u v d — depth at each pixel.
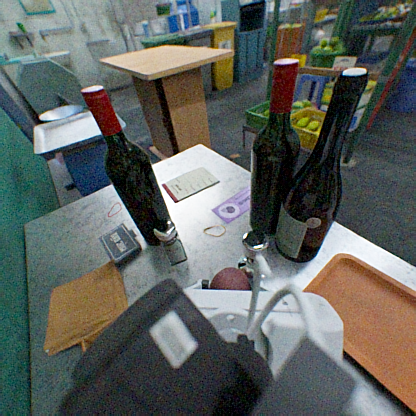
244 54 3.738
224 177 0.595
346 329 0.300
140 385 0.065
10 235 0.485
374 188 1.604
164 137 2.029
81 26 4.526
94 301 0.367
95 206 0.570
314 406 0.059
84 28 4.565
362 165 1.817
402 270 0.354
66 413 0.059
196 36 3.048
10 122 1.133
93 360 0.078
